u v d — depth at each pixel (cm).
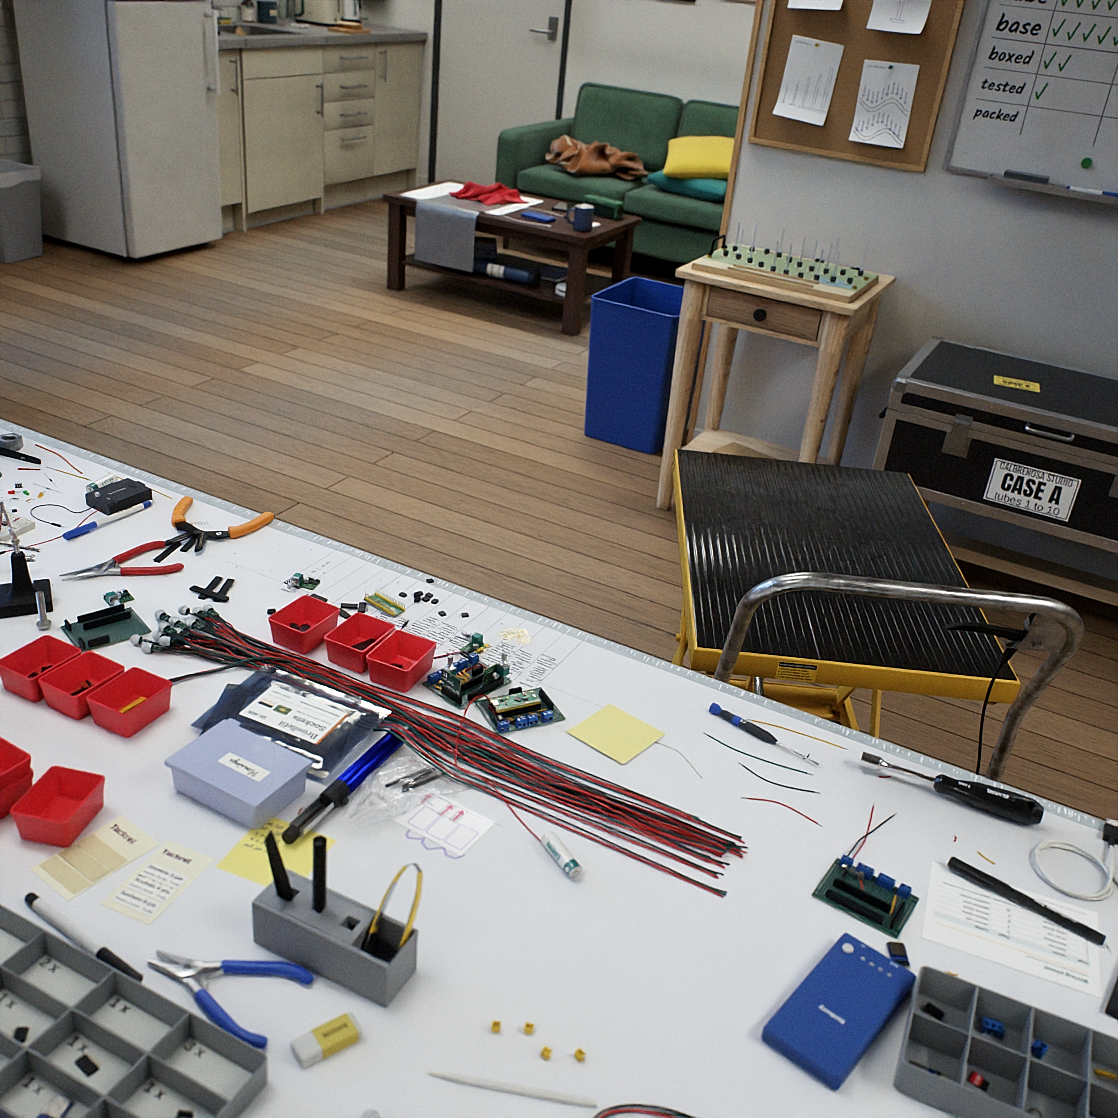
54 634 127.8
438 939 94.7
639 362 366.6
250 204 579.5
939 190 313.2
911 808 115.1
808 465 219.9
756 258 321.0
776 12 314.2
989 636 169.3
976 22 293.7
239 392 394.1
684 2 589.7
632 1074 85.1
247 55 547.7
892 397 285.3
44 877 96.5
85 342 422.8
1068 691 276.1
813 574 132.1
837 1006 90.4
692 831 108.0
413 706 122.3
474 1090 82.8
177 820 104.0
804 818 112.3
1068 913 104.1
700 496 203.1
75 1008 83.1
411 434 376.0
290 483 335.9
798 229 335.3
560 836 106.8
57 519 150.8
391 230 505.6
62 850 99.4
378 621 130.6
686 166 538.3
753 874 104.8
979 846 111.0
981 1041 87.2
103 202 505.7
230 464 343.4
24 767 102.1
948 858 109.1
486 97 663.3
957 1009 93.1
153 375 400.4
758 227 340.7
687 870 104.4
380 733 117.7
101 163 497.3
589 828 108.1
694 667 160.6
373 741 116.5
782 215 336.0
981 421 277.4
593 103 602.9
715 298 310.9
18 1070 79.5
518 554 310.8
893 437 289.2
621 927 97.7
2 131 511.7
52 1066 78.8
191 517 154.7
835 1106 84.4
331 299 497.4
